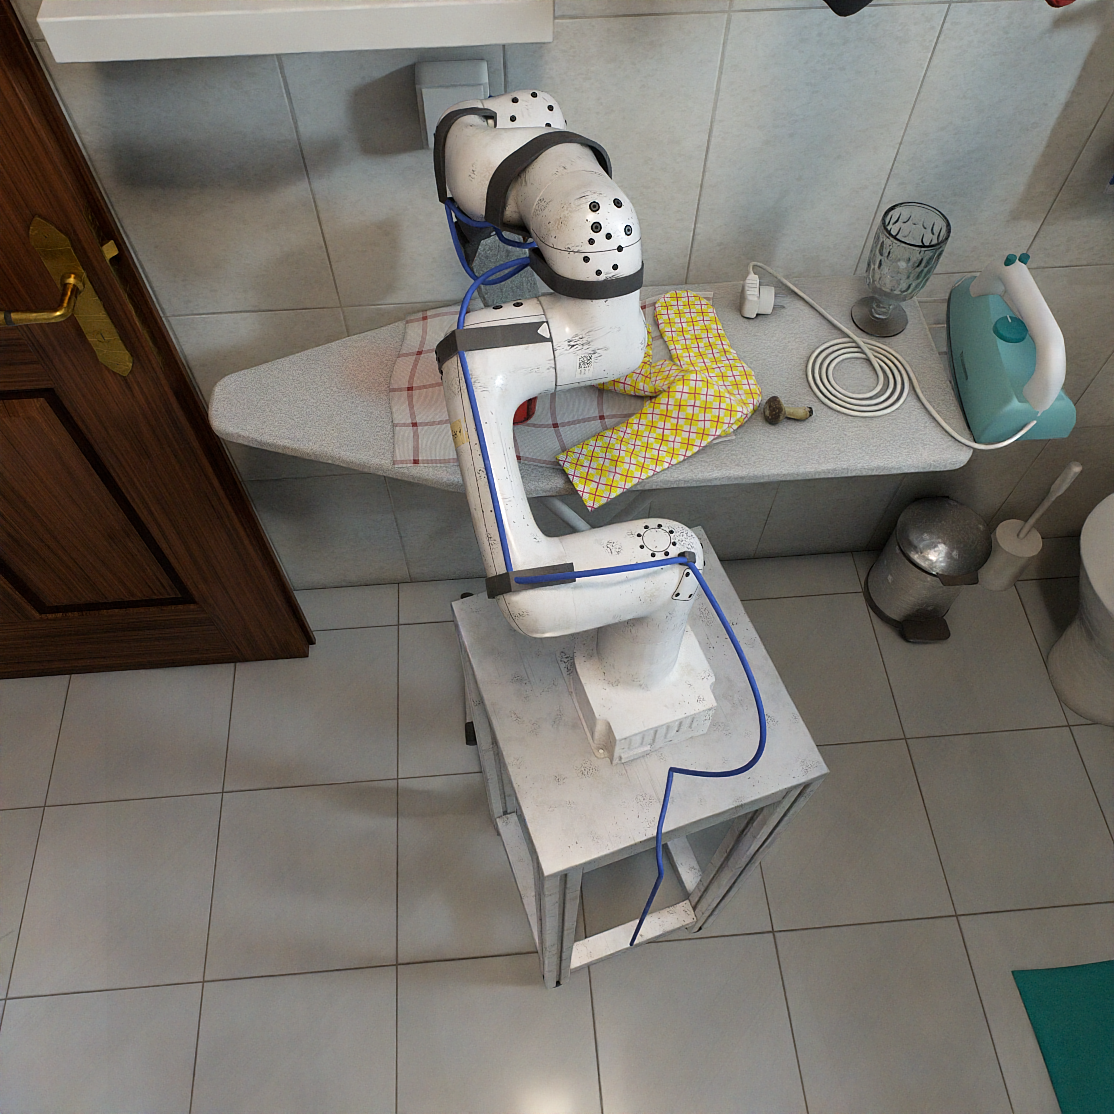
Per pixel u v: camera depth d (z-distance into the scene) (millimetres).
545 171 754
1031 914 1690
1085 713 1864
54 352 1163
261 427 1166
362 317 1378
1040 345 1090
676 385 1133
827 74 1113
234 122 1102
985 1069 1563
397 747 1849
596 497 1121
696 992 1622
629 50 1068
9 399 1240
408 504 1791
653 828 913
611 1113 1528
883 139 1194
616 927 1545
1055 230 1346
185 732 1861
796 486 1848
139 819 1772
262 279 1303
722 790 933
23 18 984
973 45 1097
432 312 1268
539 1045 1578
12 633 1752
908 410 1185
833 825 1772
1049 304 1473
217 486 1421
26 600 1666
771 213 1279
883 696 1908
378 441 1156
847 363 1226
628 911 1690
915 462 1149
